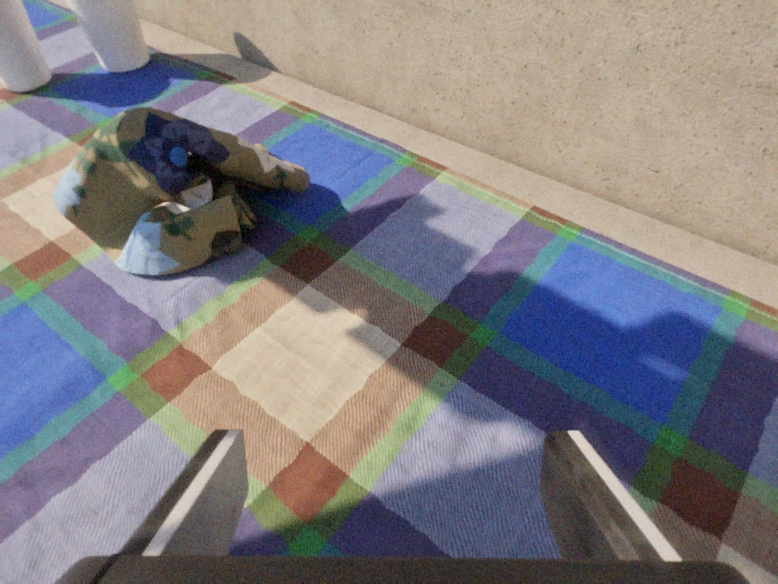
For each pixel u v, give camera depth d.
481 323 0.295
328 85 0.480
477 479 0.237
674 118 0.310
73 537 0.227
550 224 0.347
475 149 0.418
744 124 0.289
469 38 0.362
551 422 0.255
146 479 0.243
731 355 0.276
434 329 0.294
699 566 0.072
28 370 0.285
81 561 0.073
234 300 0.313
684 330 0.288
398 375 0.275
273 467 0.244
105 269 0.334
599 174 0.363
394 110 0.447
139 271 0.321
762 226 0.316
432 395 0.266
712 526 0.221
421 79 0.409
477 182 0.380
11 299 0.320
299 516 0.230
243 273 0.327
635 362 0.275
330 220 0.358
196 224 0.306
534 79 0.350
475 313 0.300
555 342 0.285
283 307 0.308
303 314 0.304
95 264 0.337
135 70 0.513
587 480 0.112
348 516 0.229
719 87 0.286
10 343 0.298
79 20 0.473
